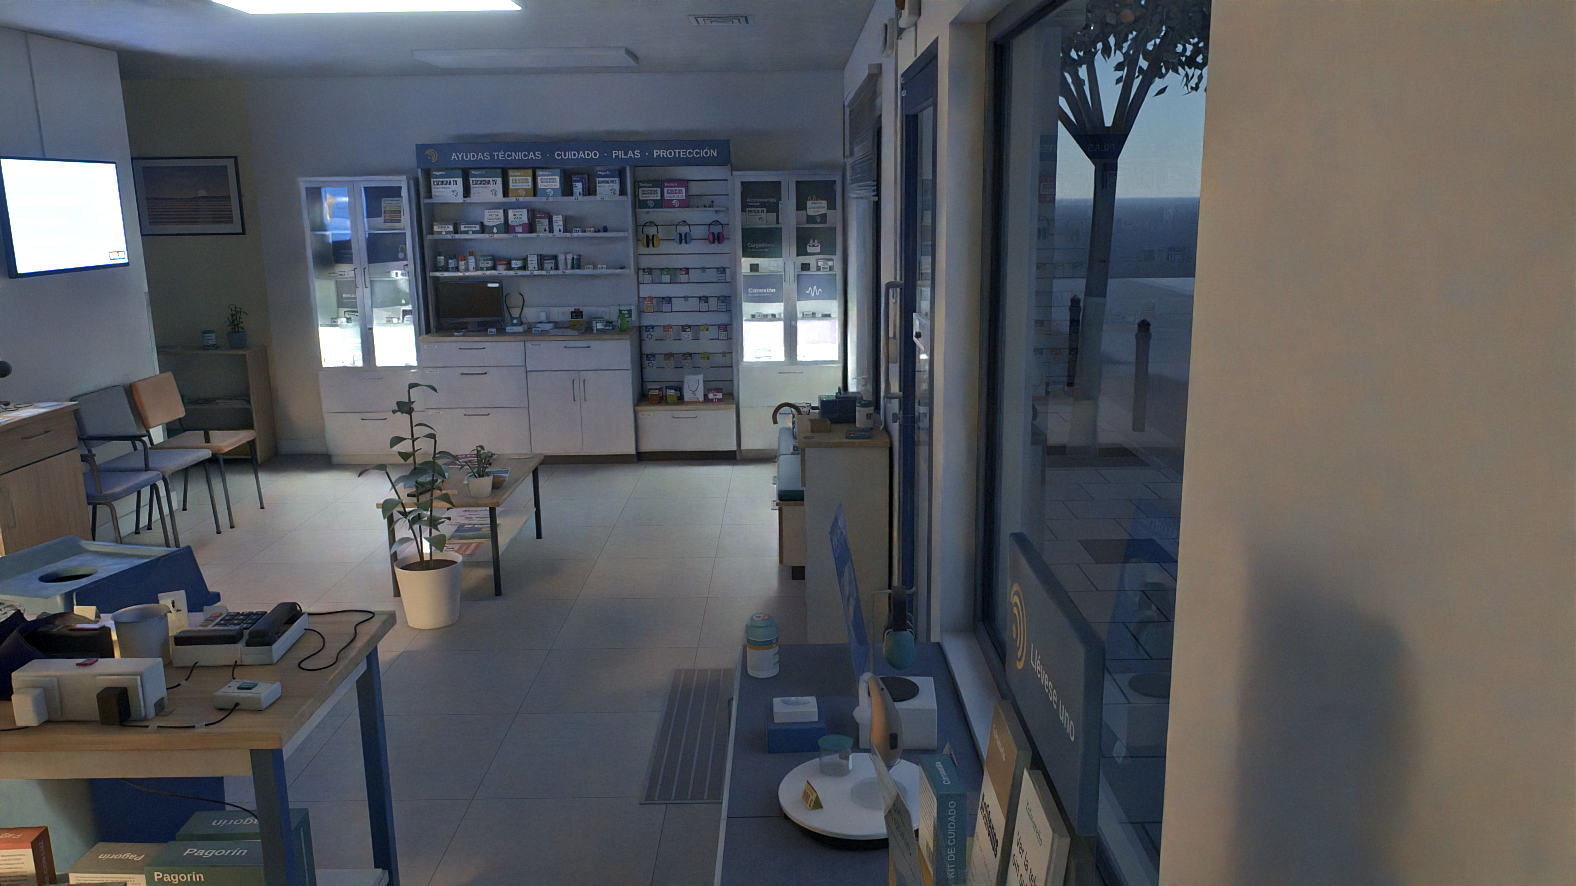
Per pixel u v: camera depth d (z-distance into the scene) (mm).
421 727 4046
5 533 4799
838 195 7660
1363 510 819
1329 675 874
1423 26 734
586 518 6651
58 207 5762
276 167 8024
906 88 3898
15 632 2341
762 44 6512
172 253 8147
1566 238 602
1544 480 622
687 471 7753
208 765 2212
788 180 8029
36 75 5715
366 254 7735
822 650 3116
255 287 8199
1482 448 677
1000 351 2850
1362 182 814
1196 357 1150
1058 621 845
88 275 6144
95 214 6070
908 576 4274
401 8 4893
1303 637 918
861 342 6885
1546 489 620
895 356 4327
